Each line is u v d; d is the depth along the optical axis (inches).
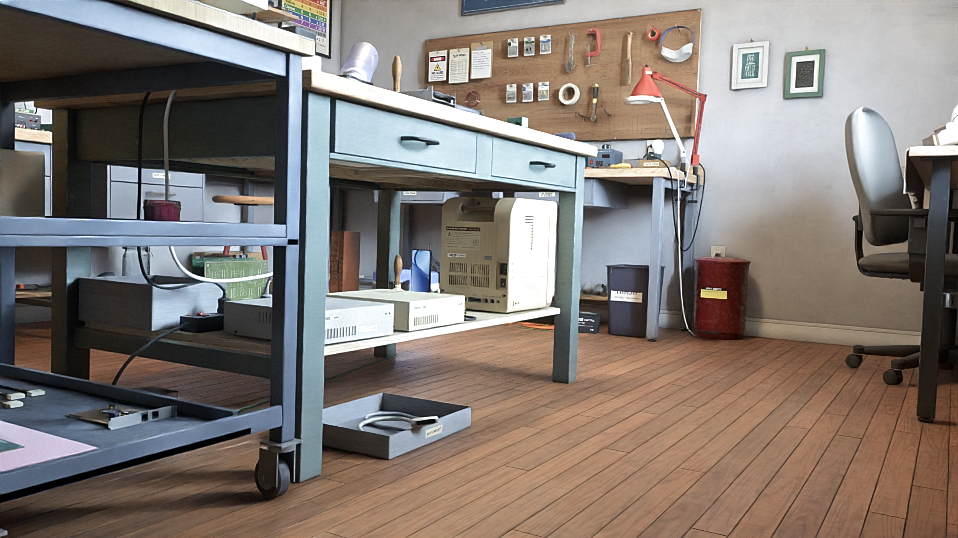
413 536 49.02
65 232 39.86
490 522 51.77
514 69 177.74
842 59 144.68
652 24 161.33
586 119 169.21
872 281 143.12
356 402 77.43
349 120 60.77
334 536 48.66
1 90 69.61
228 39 48.21
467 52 181.59
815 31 146.85
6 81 69.09
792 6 148.76
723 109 155.60
